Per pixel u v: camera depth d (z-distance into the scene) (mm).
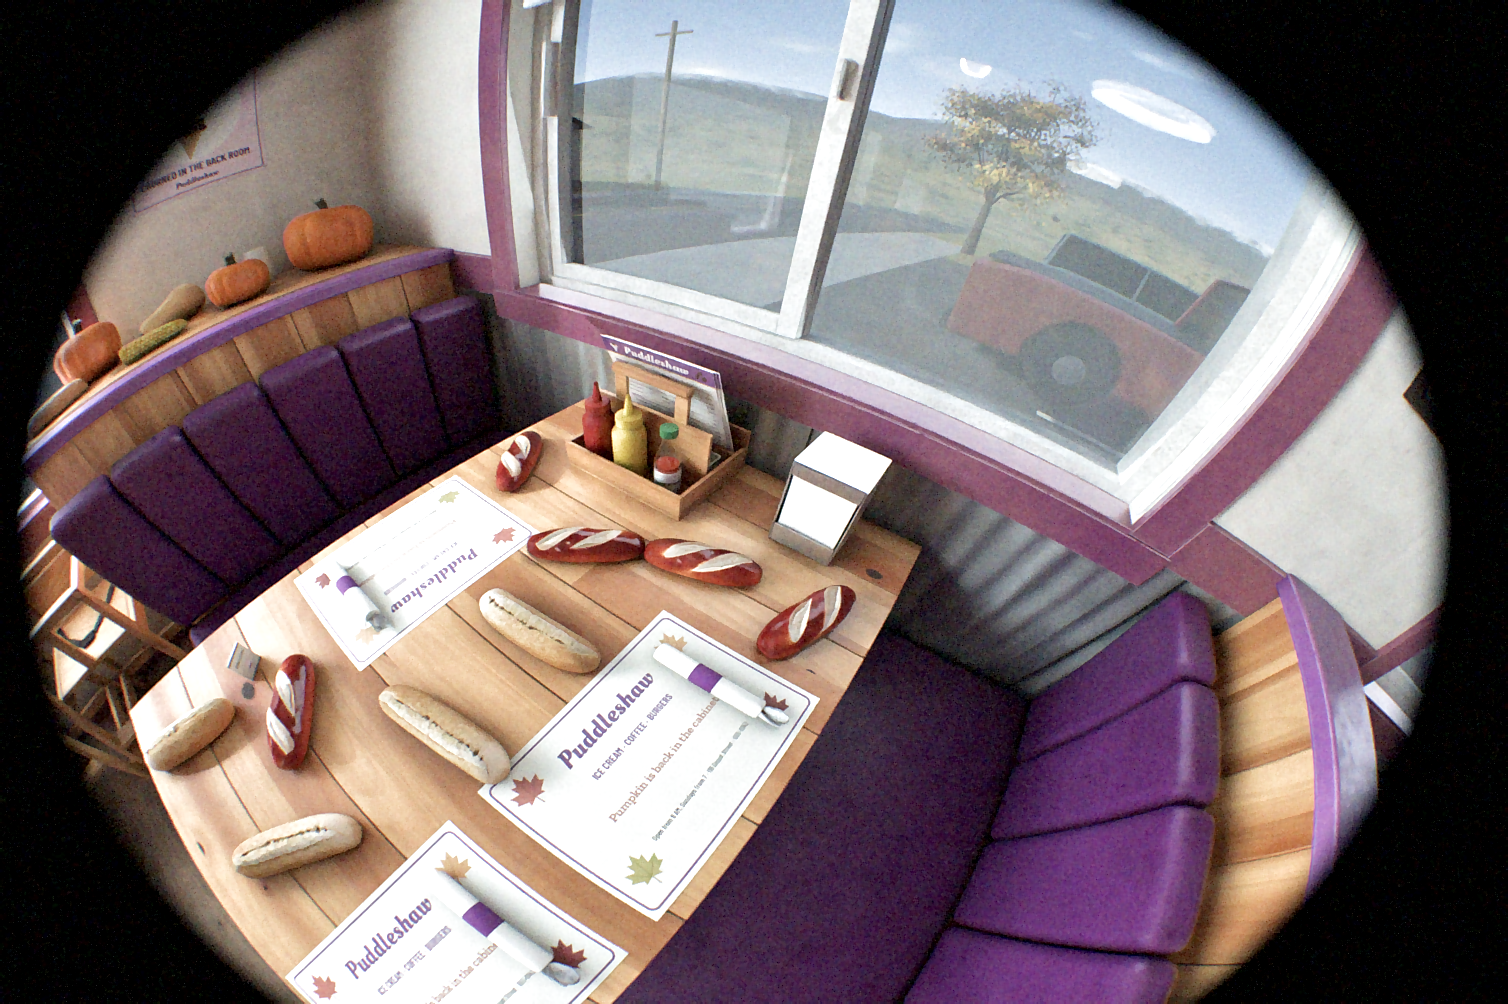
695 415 731
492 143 594
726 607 624
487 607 528
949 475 642
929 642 962
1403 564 236
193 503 563
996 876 506
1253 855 213
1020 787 645
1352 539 298
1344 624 336
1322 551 341
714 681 515
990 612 786
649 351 613
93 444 363
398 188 823
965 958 392
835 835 636
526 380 1098
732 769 464
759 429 801
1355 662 271
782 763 476
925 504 719
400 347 825
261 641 454
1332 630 309
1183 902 197
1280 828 205
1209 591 485
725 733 495
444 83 522
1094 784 448
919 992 398
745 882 568
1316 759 207
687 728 494
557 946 295
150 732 296
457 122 596
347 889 278
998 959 336
